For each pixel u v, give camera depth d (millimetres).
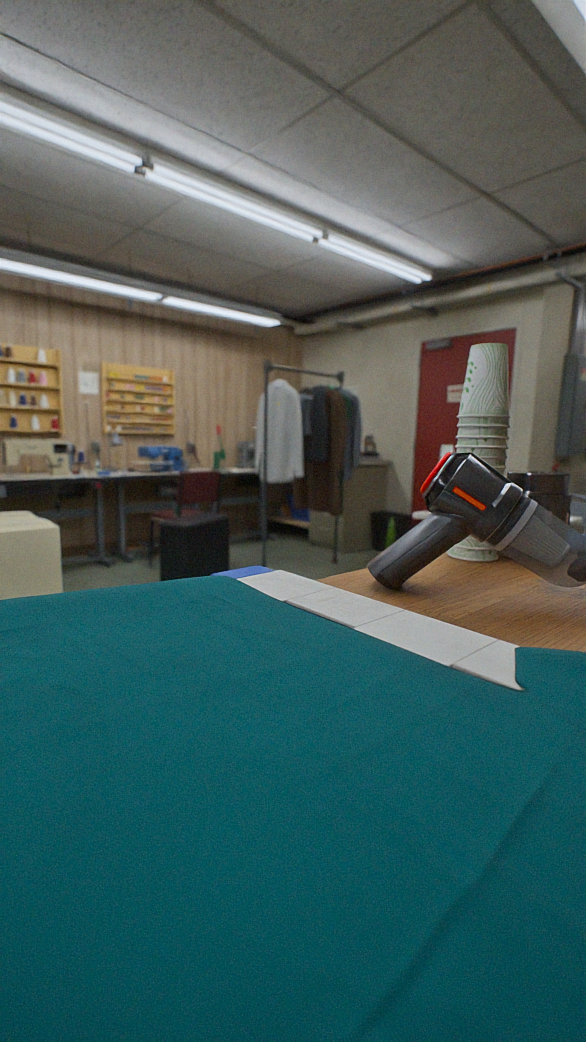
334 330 5490
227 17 1665
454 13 1630
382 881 171
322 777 224
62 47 1813
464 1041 126
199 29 1718
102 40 1776
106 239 3579
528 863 180
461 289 4411
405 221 3181
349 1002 134
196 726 261
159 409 4824
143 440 4792
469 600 594
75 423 4360
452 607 567
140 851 182
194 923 155
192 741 248
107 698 287
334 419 3956
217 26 1704
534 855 184
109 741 247
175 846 184
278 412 3806
